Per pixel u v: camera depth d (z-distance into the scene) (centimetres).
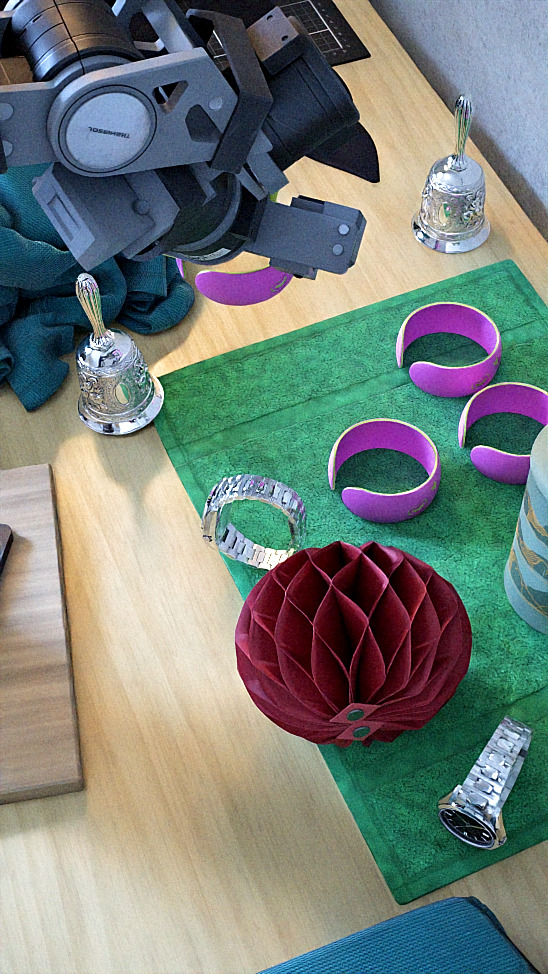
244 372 94.7
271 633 69.2
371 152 109.1
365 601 71.2
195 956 70.3
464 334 96.2
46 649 79.8
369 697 69.3
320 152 109.1
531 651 80.6
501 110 110.5
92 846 74.0
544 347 95.6
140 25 119.7
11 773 74.9
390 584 71.2
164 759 77.1
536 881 72.4
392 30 127.6
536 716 77.9
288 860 73.4
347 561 72.7
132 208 58.7
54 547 84.3
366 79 115.6
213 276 75.8
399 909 71.6
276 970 63.7
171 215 58.8
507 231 103.6
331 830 74.4
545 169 106.2
